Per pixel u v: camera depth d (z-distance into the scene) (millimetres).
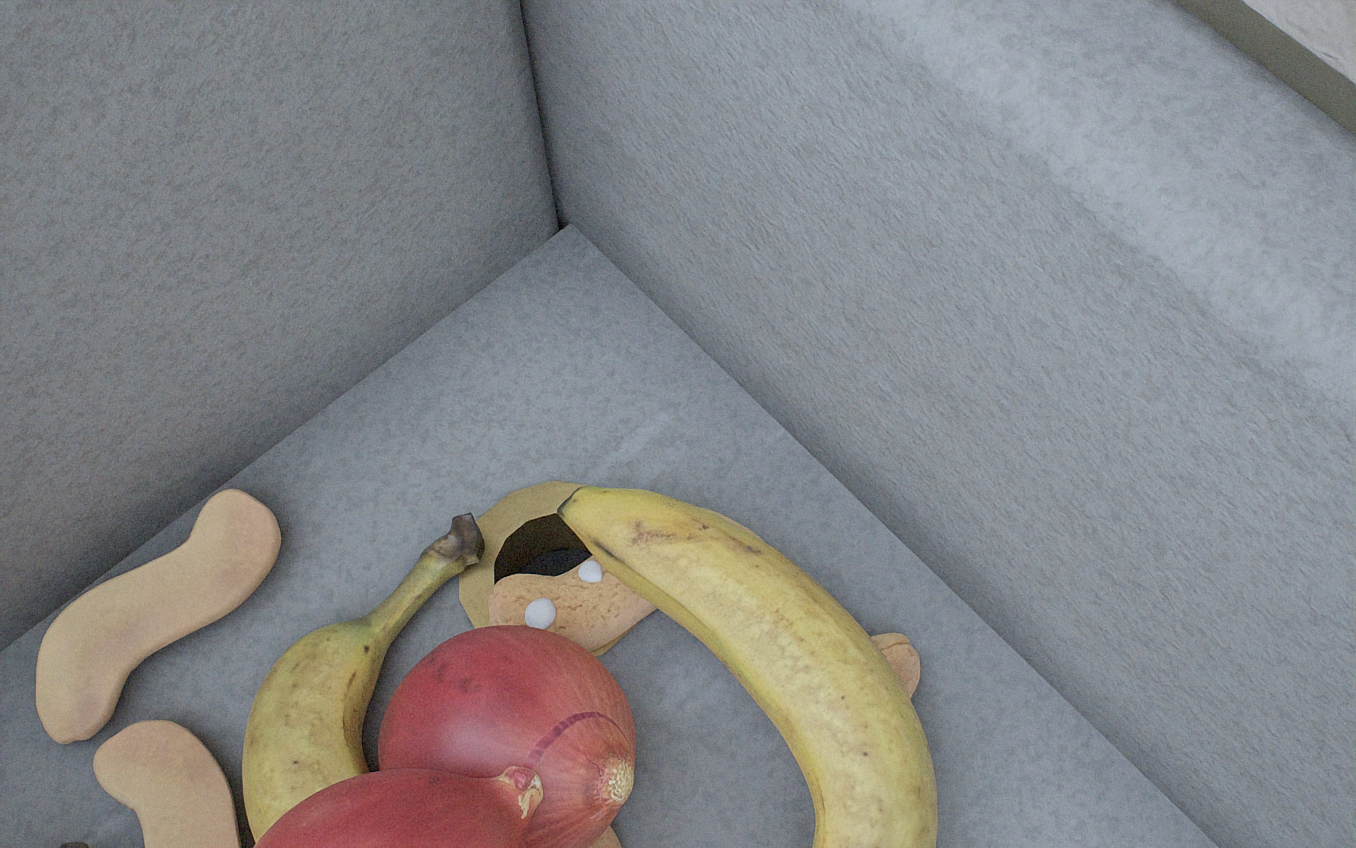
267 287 458
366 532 510
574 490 514
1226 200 291
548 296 548
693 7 378
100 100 361
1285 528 322
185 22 362
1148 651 413
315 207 447
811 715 432
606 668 446
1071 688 474
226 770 476
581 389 532
